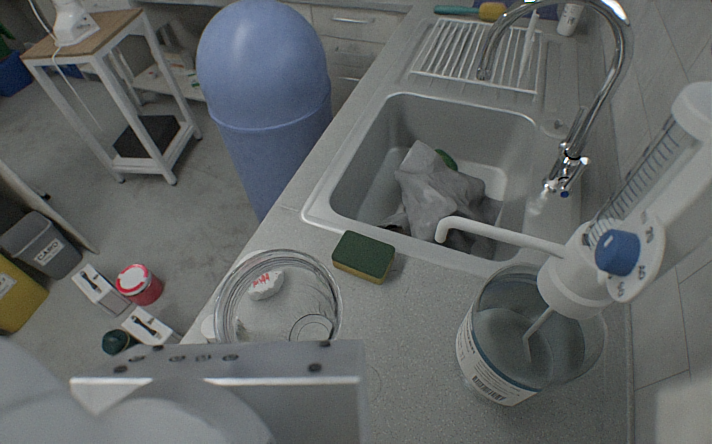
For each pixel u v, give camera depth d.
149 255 1.763
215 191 2.017
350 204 0.835
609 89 0.497
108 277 1.695
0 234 1.830
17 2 3.251
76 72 3.027
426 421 0.444
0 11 3.157
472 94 0.899
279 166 1.283
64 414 0.081
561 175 0.614
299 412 0.140
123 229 1.888
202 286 1.627
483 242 0.763
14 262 1.797
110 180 2.155
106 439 0.084
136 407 0.105
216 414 0.112
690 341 0.324
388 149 1.030
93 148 1.893
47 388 0.084
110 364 0.169
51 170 2.273
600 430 0.416
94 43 1.455
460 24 1.150
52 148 2.434
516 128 0.854
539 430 0.425
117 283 1.500
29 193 1.404
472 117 0.886
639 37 0.657
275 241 0.647
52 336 1.511
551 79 0.914
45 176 2.238
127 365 0.167
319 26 1.529
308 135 1.236
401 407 0.457
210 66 1.039
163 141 2.028
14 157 2.410
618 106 0.690
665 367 0.349
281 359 0.165
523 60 0.915
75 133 2.527
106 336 1.331
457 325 0.522
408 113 0.957
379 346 0.511
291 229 0.661
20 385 0.078
